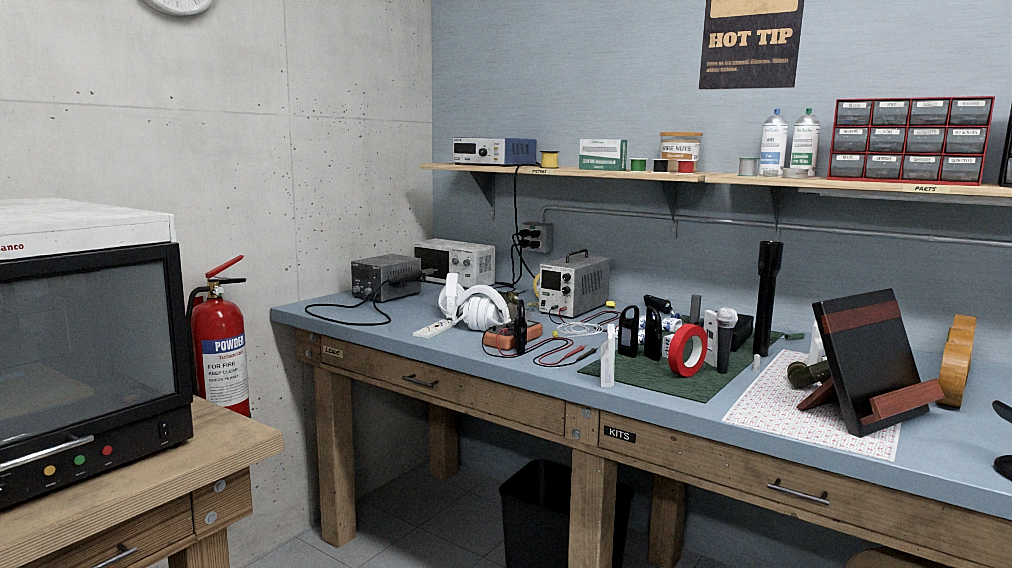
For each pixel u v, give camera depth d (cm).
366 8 228.3
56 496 109.5
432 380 180.8
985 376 158.1
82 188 162.0
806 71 183.0
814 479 125.7
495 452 272.9
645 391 144.7
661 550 217.9
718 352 155.1
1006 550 109.5
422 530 237.3
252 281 205.2
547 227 235.3
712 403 138.6
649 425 144.3
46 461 107.3
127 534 116.1
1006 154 144.3
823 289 189.6
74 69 157.1
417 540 231.3
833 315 127.0
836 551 199.5
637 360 164.2
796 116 186.4
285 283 215.6
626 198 220.5
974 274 168.3
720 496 218.4
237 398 186.9
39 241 102.3
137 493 111.5
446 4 250.3
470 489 266.0
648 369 157.8
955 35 162.6
